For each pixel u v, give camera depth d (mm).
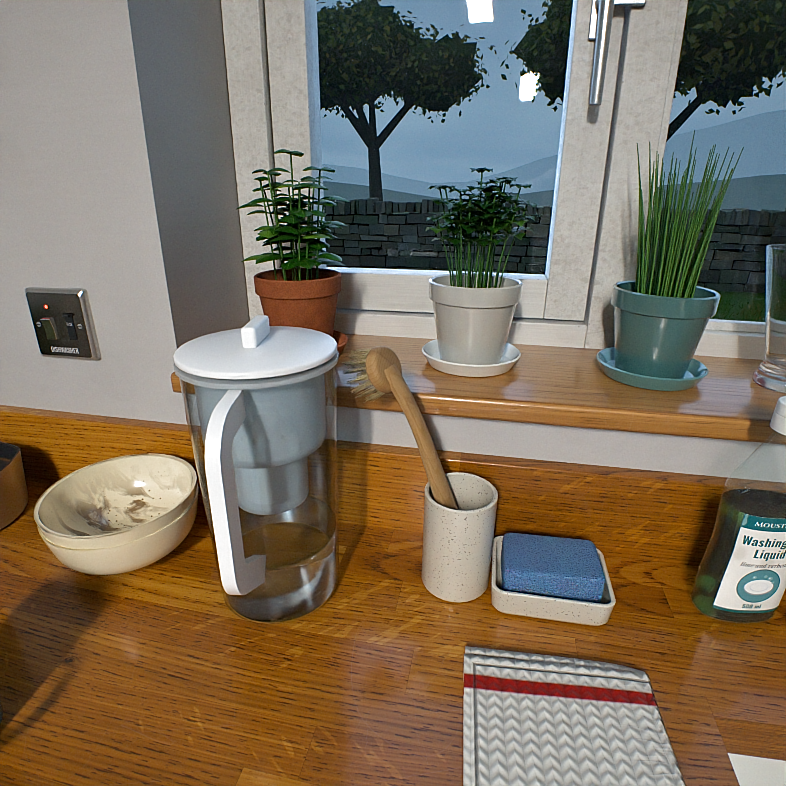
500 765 324
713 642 426
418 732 356
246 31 591
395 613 461
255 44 595
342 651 422
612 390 513
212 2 571
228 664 408
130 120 481
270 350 378
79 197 523
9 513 570
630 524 514
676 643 426
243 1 580
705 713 365
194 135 564
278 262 701
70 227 538
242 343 383
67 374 615
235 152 649
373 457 547
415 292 682
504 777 317
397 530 576
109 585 489
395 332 697
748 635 431
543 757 329
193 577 502
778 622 444
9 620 445
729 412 462
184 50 530
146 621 449
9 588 482
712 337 614
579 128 571
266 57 611
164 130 512
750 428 449
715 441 482
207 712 369
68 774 323
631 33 517
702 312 478
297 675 400
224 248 652
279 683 393
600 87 517
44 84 485
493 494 459
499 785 313
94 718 361
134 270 542
